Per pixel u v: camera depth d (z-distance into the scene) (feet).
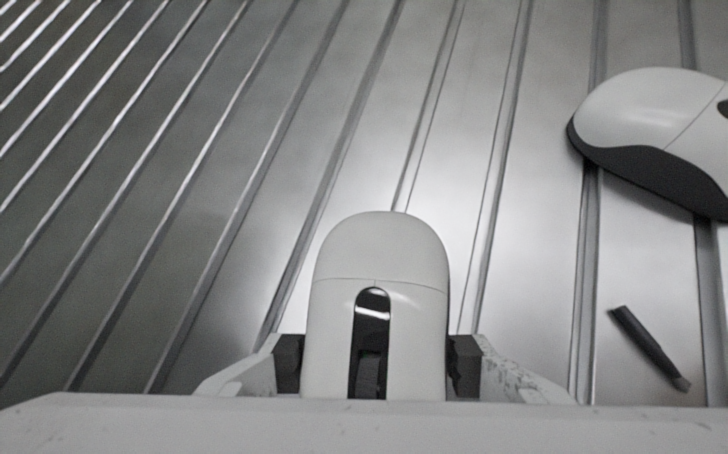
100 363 0.592
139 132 0.840
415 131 0.691
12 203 0.831
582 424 0.203
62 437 0.210
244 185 0.707
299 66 0.839
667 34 0.679
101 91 0.944
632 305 0.484
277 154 0.727
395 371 0.321
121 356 0.591
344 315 0.347
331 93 0.778
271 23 0.938
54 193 0.800
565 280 0.514
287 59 0.859
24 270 0.715
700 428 0.197
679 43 0.664
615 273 0.506
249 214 0.673
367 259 0.380
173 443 0.201
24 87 1.046
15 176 0.853
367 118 0.725
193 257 0.653
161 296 0.628
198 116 0.826
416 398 0.316
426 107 0.759
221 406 0.233
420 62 0.769
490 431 0.201
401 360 0.323
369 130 0.710
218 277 0.624
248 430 0.209
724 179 0.460
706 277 0.500
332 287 0.369
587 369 0.468
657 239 0.516
